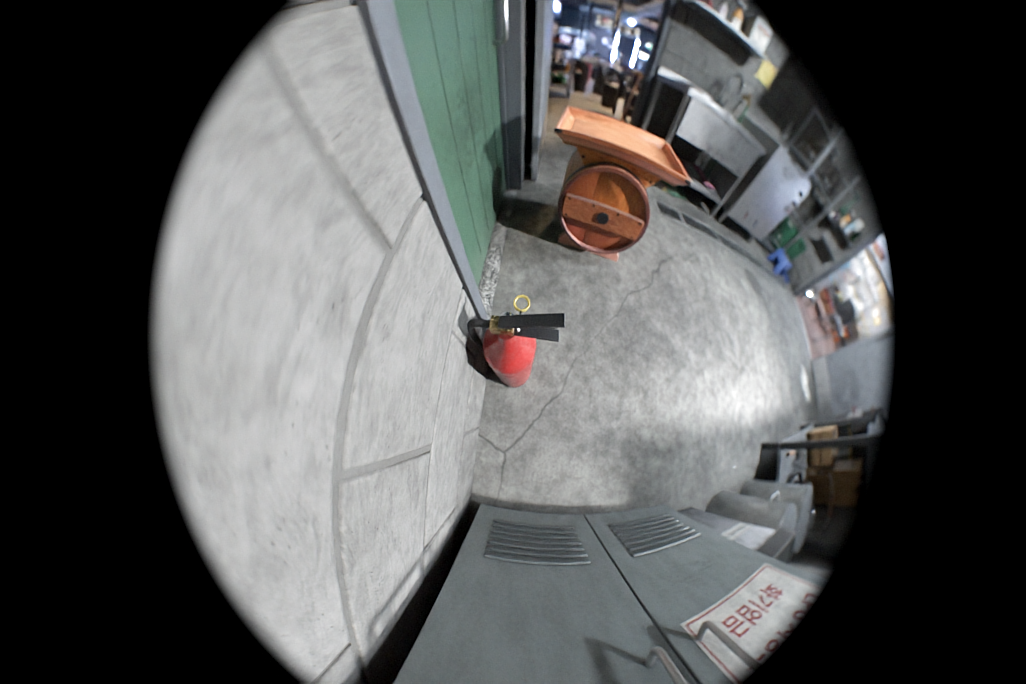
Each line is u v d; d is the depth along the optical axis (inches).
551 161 47.66
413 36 4.04
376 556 4.38
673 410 25.99
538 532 15.83
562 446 25.14
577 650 3.38
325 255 3.30
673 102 29.44
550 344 29.81
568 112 20.34
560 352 29.41
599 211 25.17
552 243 36.19
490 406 26.96
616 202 23.47
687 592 4.71
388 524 5.75
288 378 2.46
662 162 17.84
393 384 7.15
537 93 23.77
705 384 27.03
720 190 39.11
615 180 20.60
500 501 22.65
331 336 3.89
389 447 6.69
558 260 34.84
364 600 2.72
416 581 6.77
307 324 3.03
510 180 39.96
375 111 3.06
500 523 16.95
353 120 2.54
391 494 6.41
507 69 17.95
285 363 2.39
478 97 15.80
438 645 3.06
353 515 3.92
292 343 2.60
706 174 44.08
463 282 14.50
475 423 23.14
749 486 17.33
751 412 24.08
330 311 3.78
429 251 8.95
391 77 2.80
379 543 4.82
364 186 3.96
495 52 14.71
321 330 3.51
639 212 23.12
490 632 4.56
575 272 34.02
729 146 21.77
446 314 12.25
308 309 3.02
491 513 18.78
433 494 11.05
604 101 79.46
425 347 9.87
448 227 10.42
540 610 6.40
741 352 28.78
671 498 21.19
